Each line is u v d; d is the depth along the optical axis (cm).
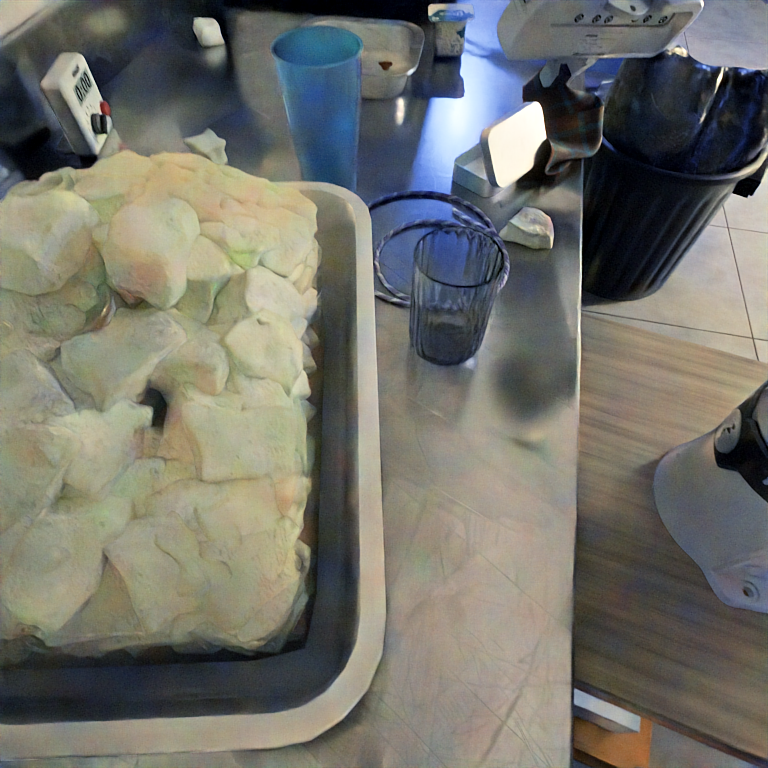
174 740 21.2
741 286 168.1
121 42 72.5
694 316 160.6
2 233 21.4
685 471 46.8
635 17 47.4
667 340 61.0
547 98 59.2
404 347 45.4
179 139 63.7
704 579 45.7
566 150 58.6
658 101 119.1
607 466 51.9
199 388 23.6
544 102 59.7
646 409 55.7
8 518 19.7
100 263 25.2
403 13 84.4
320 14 84.1
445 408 41.9
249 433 23.5
